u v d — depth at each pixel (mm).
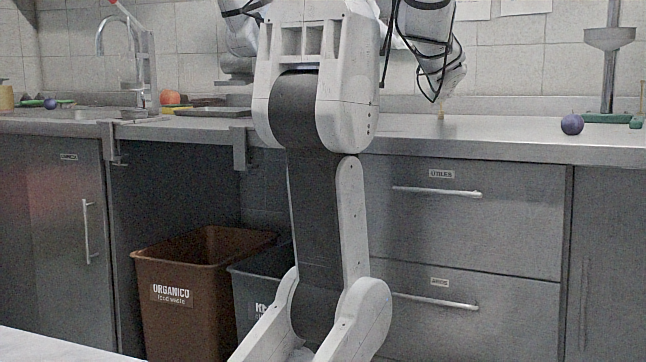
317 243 1239
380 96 2147
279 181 2418
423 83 2090
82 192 1948
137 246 2030
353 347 1201
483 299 1401
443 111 1851
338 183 1179
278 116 1157
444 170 1395
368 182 1487
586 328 1329
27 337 324
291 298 1286
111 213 1931
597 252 1295
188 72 2538
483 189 1362
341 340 1167
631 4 1777
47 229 2051
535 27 1902
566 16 1858
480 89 2006
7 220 2169
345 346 1176
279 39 1180
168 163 2131
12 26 2793
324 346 1165
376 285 1255
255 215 2496
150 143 2049
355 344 1206
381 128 1610
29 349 310
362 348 1230
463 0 1984
